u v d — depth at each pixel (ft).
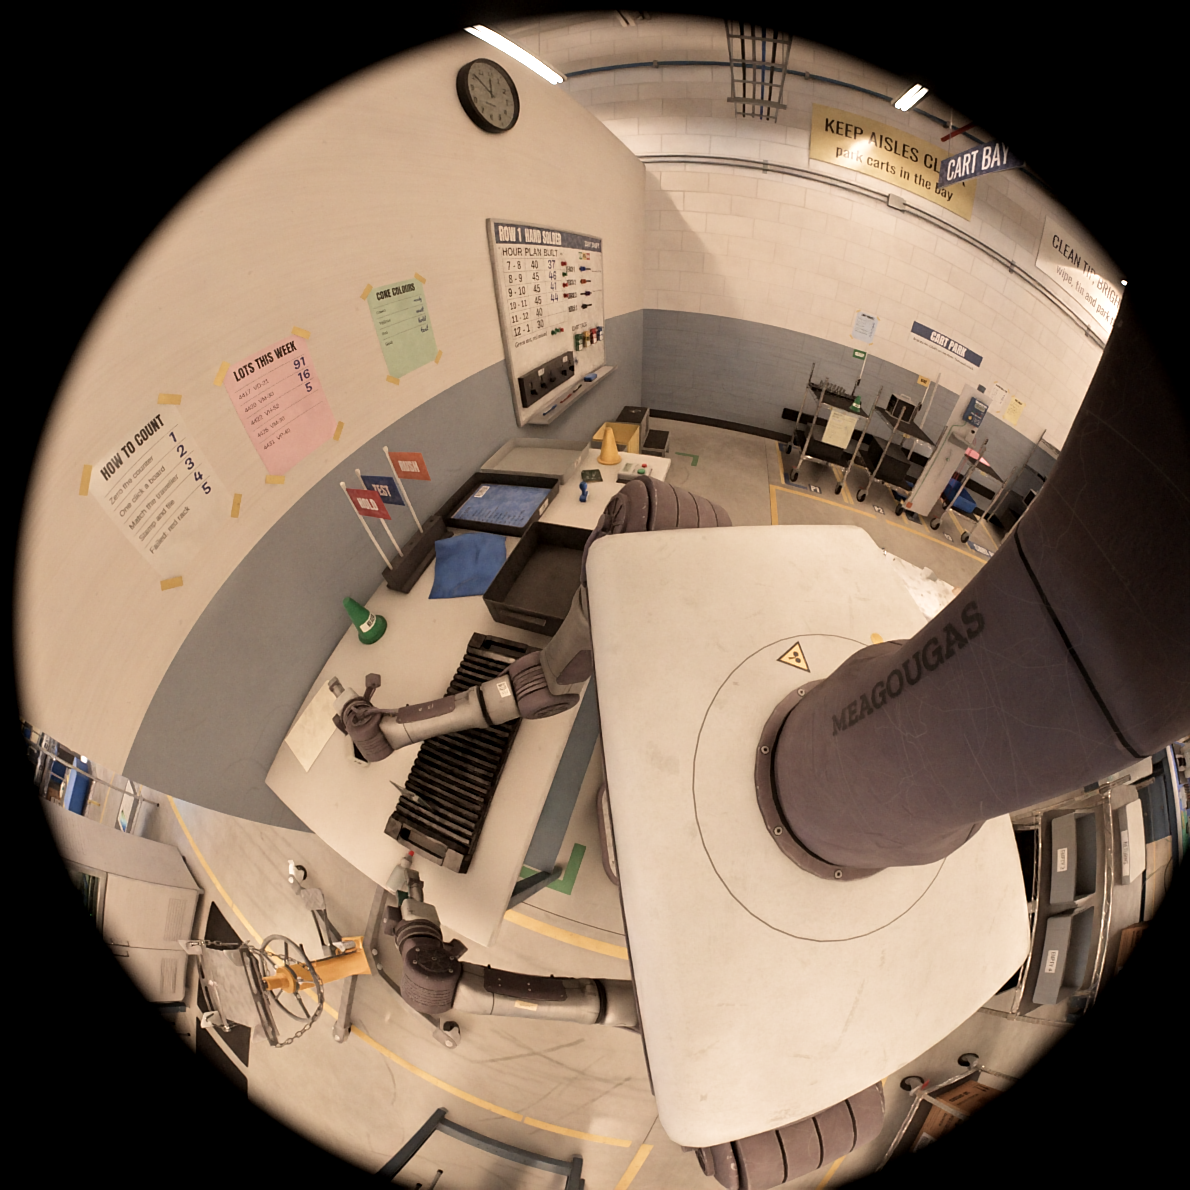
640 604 0.489
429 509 3.329
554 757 1.974
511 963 2.877
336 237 0.944
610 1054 2.088
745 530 0.590
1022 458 6.314
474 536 2.881
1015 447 6.239
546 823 3.420
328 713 2.047
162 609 0.875
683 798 0.337
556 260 3.467
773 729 0.373
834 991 0.185
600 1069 1.922
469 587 2.722
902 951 0.194
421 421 2.775
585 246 3.922
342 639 2.454
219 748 1.304
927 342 5.645
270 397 1.249
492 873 1.544
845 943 0.219
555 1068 1.897
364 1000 2.072
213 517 1.144
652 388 10.350
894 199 2.645
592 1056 2.060
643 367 9.785
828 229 4.364
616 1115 1.368
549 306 3.896
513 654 2.395
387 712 1.490
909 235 3.373
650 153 3.718
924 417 7.287
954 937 0.182
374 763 1.871
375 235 1.203
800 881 0.272
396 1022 1.976
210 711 1.256
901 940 0.204
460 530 3.225
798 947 0.227
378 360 1.984
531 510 3.325
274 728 1.838
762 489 8.506
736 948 0.236
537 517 3.215
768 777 0.341
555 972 2.847
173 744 0.920
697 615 0.477
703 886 0.280
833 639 0.451
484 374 3.379
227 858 2.744
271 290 0.809
